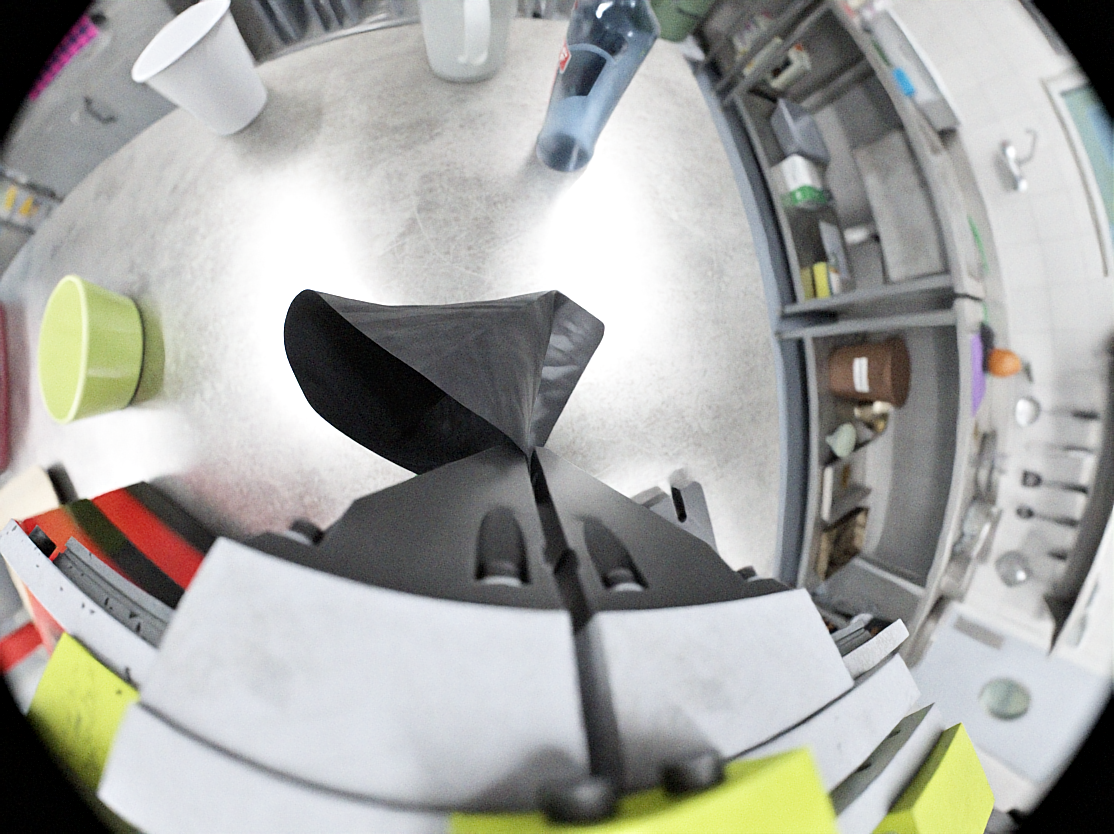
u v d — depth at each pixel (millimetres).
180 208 112
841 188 1124
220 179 120
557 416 191
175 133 92
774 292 1297
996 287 514
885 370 830
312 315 99
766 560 252
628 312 199
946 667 630
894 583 1118
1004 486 560
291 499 158
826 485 1161
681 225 204
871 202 703
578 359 191
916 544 1015
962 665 541
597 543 54
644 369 204
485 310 119
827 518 1154
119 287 98
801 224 1110
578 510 61
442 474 61
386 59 140
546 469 79
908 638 608
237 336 141
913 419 1056
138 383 115
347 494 167
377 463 171
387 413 145
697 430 218
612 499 71
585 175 185
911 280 642
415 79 149
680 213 203
